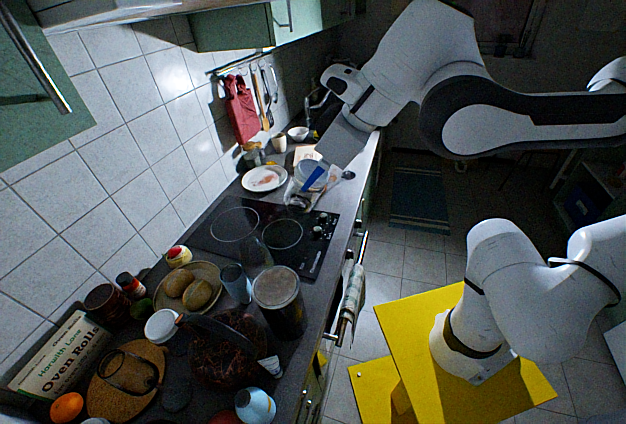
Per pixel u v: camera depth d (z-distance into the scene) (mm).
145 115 707
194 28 795
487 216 2060
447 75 282
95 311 565
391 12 2125
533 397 503
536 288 327
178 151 847
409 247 1885
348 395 1189
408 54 294
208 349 484
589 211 1595
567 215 1805
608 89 228
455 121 252
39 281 506
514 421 1028
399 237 1970
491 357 508
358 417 1113
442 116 258
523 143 257
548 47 1901
